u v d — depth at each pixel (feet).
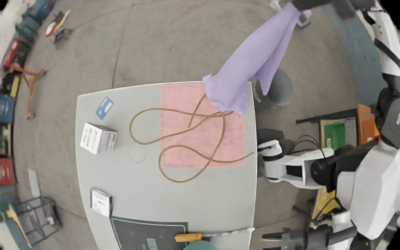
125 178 1.470
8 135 3.832
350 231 0.358
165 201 1.456
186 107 1.526
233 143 1.501
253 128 1.518
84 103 1.531
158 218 1.439
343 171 0.809
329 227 0.597
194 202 1.458
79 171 1.466
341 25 4.154
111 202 1.421
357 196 0.504
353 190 0.579
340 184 0.816
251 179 1.478
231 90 1.174
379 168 0.303
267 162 2.390
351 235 0.325
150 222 1.423
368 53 2.681
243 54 0.821
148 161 1.487
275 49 0.728
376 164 0.350
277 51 0.722
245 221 1.438
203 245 1.188
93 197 1.357
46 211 3.727
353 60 4.435
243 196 1.463
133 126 1.513
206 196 1.463
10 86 2.130
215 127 1.511
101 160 1.482
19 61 4.318
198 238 1.314
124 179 1.469
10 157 3.750
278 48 0.695
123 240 1.392
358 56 3.788
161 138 1.477
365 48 2.788
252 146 1.504
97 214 1.424
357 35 3.023
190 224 1.436
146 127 1.513
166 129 1.507
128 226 1.413
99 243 1.380
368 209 0.307
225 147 1.497
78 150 1.486
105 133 1.249
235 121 1.519
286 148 3.343
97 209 1.345
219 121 1.517
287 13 0.409
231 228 1.432
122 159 1.486
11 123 4.132
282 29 0.520
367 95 3.867
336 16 4.155
